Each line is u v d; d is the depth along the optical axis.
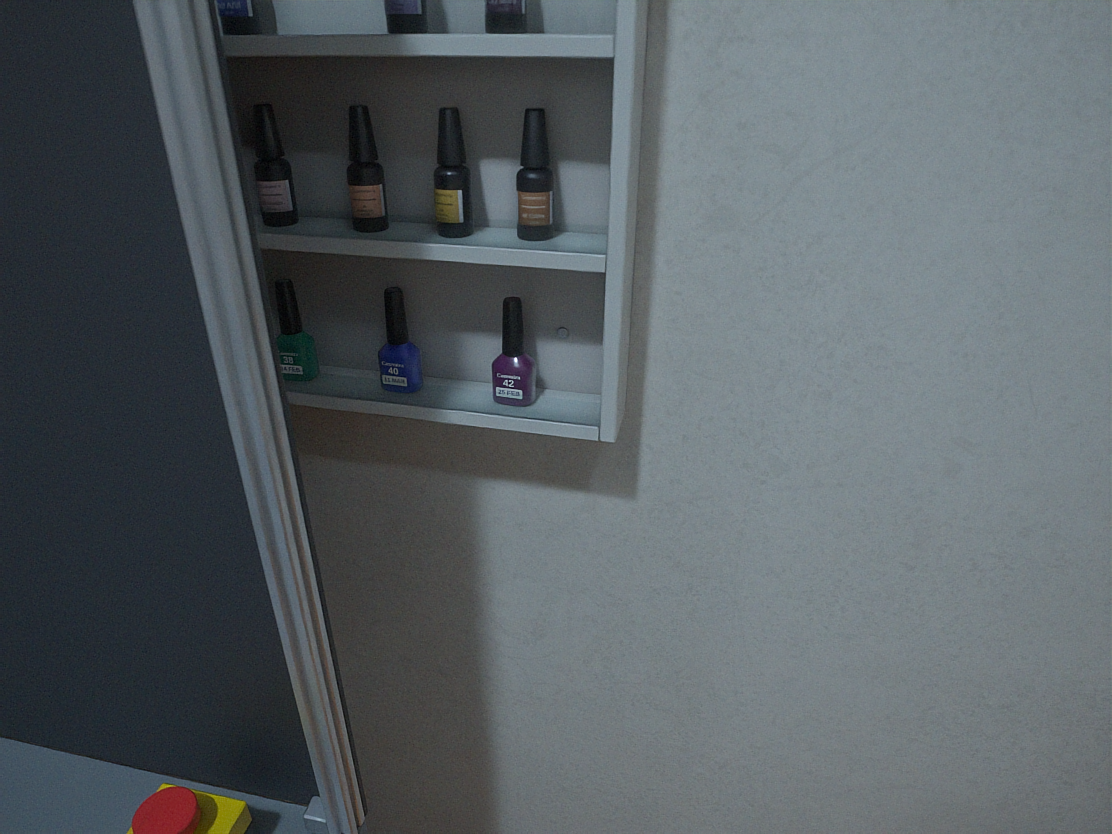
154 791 0.561
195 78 0.286
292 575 0.406
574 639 0.695
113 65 0.309
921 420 0.516
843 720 0.665
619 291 0.463
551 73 0.460
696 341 0.528
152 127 0.319
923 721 0.644
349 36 0.428
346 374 0.590
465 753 0.818
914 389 0.507
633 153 0.437
